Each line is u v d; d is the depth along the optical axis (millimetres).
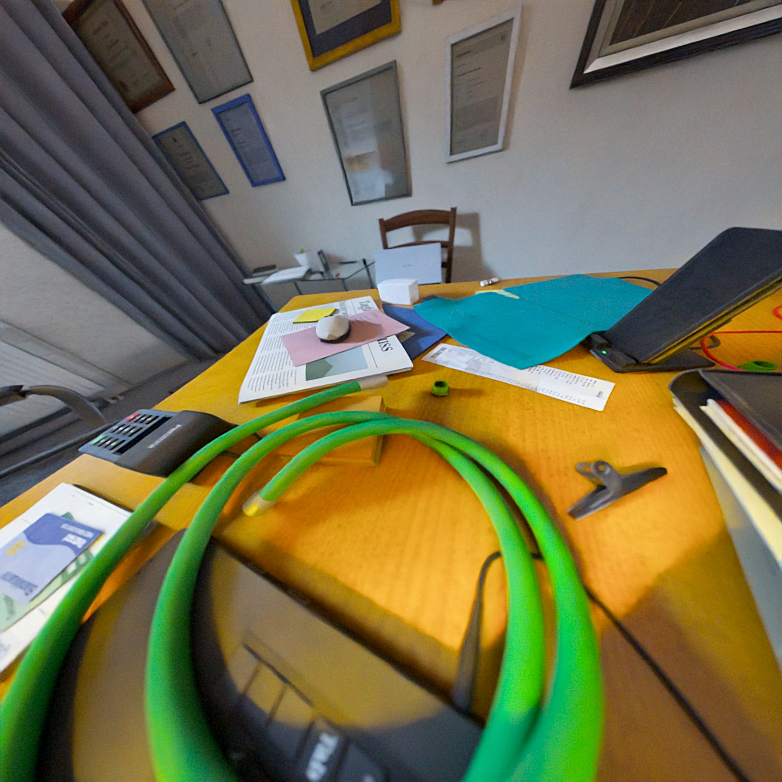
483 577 141
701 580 134
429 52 788
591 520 163
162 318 1543
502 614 134
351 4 751
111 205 1198
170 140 1238
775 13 579
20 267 1166
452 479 200
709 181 844
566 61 730
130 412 1445
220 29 872
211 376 396
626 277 466
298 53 871
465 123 892
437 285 614
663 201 918
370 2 738
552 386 269
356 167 1105
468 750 96
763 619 120
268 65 919
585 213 1013
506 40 724
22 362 1196
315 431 225
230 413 311
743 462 151
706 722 101
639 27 644
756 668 109
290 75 924
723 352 276
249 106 1023
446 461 214
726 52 649
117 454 235
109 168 1182
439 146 970
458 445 192
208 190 1414
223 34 880
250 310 1953
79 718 116
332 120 991
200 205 1522
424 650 127
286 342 418
